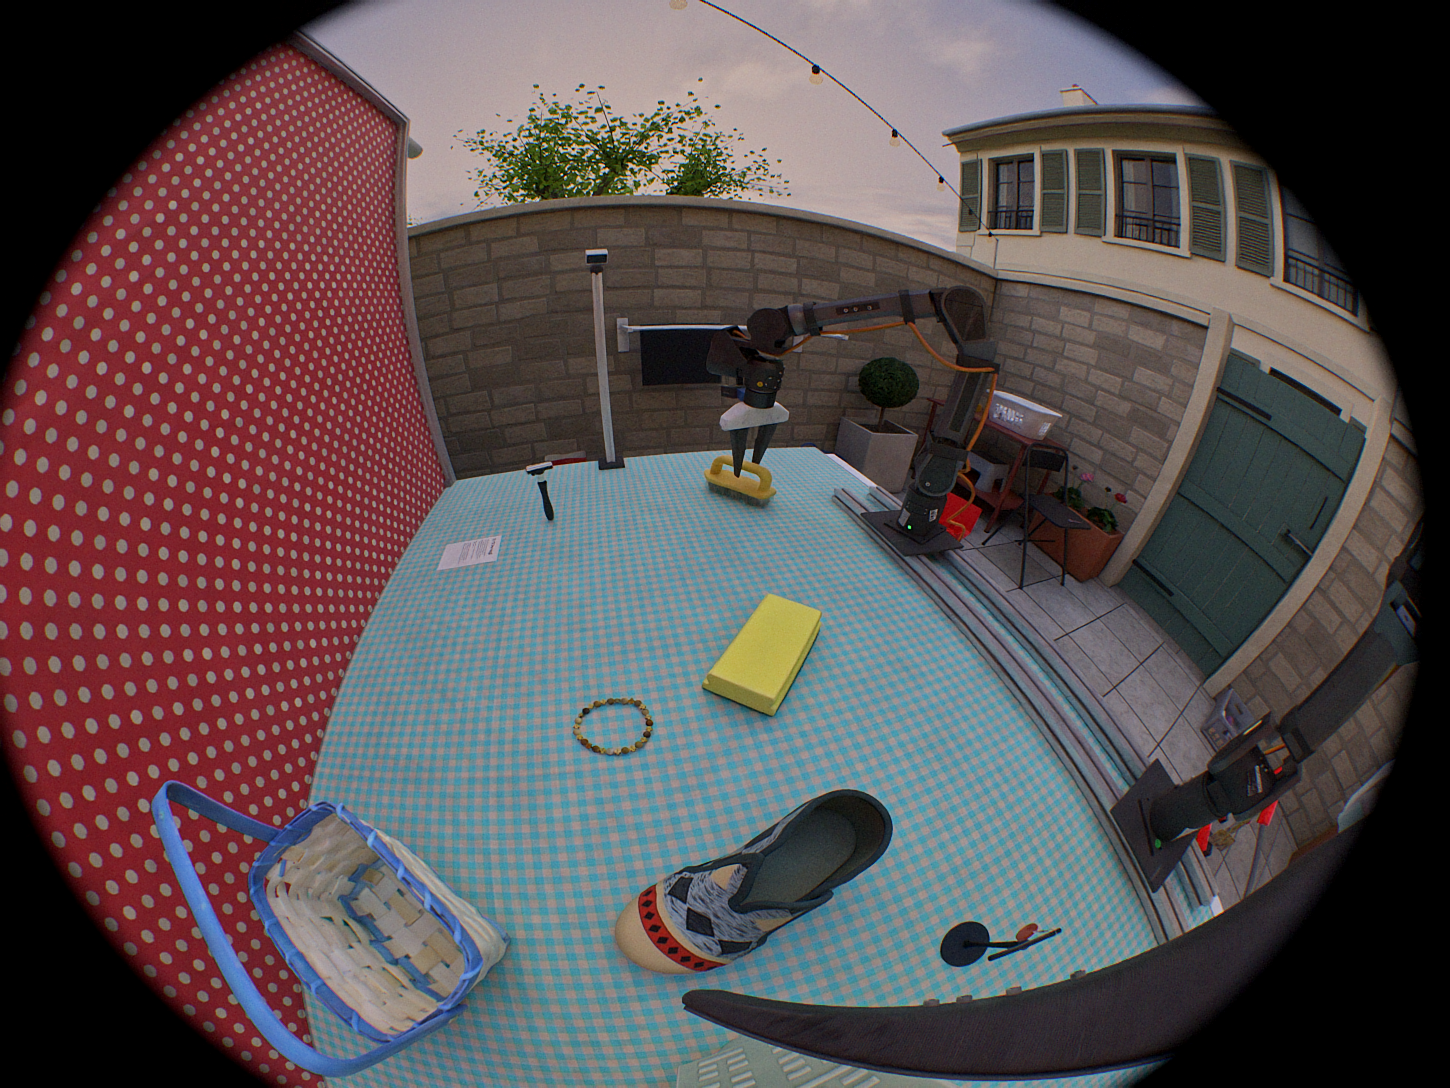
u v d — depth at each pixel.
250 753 0.188
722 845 0.274
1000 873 0.213
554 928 0.199
